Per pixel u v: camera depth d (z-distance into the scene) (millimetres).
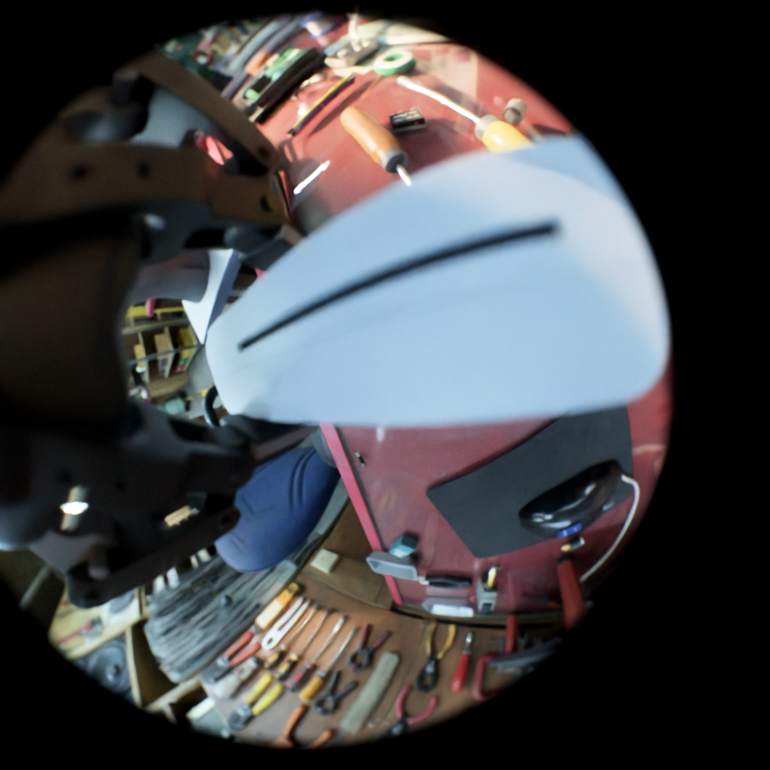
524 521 66
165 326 1772
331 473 388
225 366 63
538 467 68
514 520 81
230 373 62
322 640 196
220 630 219
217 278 468
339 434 196
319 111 66
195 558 636
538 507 59
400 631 163
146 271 350
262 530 307
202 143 185
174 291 459
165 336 1789
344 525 674
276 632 231
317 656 143
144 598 296
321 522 741
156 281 386
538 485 67
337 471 396
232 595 376
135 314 1316
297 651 167
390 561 183
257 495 464
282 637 215
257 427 58
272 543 265
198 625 223
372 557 207
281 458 596
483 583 88
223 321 55
